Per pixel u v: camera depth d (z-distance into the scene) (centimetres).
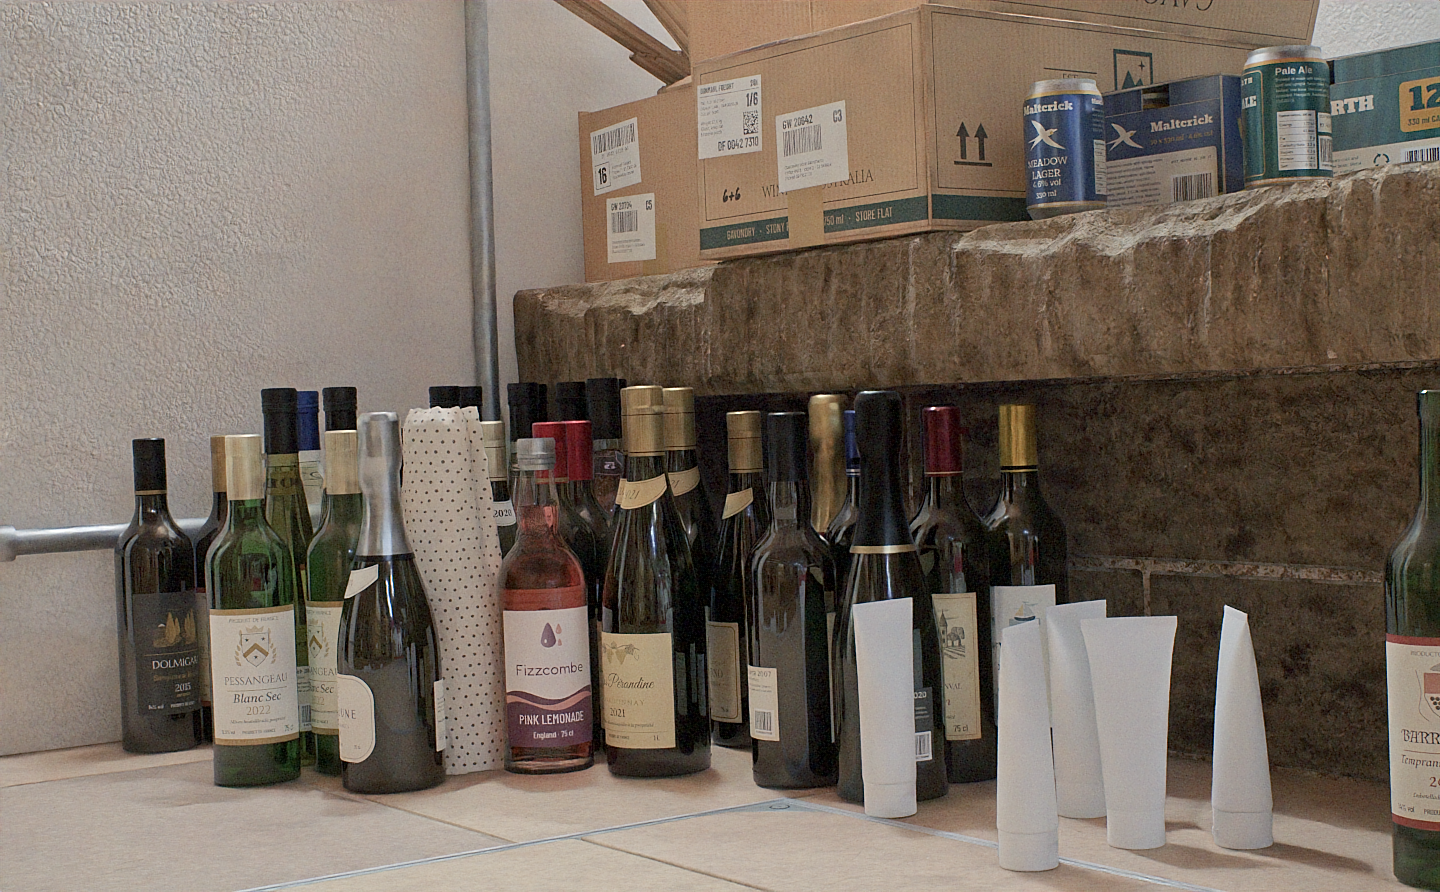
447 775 182.3
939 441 169.0
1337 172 171.9
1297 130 159.7
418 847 151.8
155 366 212.1
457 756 181.8
